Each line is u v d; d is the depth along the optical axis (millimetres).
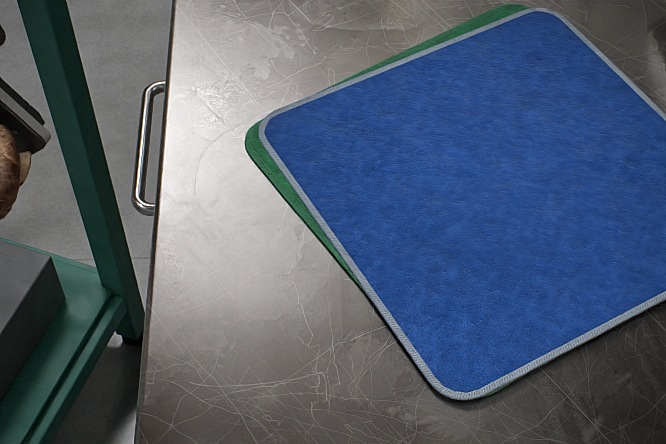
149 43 2041
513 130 673
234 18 745
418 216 630
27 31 1140
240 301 600
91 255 1733
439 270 607
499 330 582
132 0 2117
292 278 609
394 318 587
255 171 659
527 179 648
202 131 679
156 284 607
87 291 1510
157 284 607
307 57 721
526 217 630
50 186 1823
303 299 601
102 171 1333
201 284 607
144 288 1694
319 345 582
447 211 633
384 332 587
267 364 575
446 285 600
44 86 1204
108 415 1557
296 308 597
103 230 1398
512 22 736
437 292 597
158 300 600
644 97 692
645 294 597
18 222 1775
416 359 571
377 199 638
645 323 591
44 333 1467
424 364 569
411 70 707
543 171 652
